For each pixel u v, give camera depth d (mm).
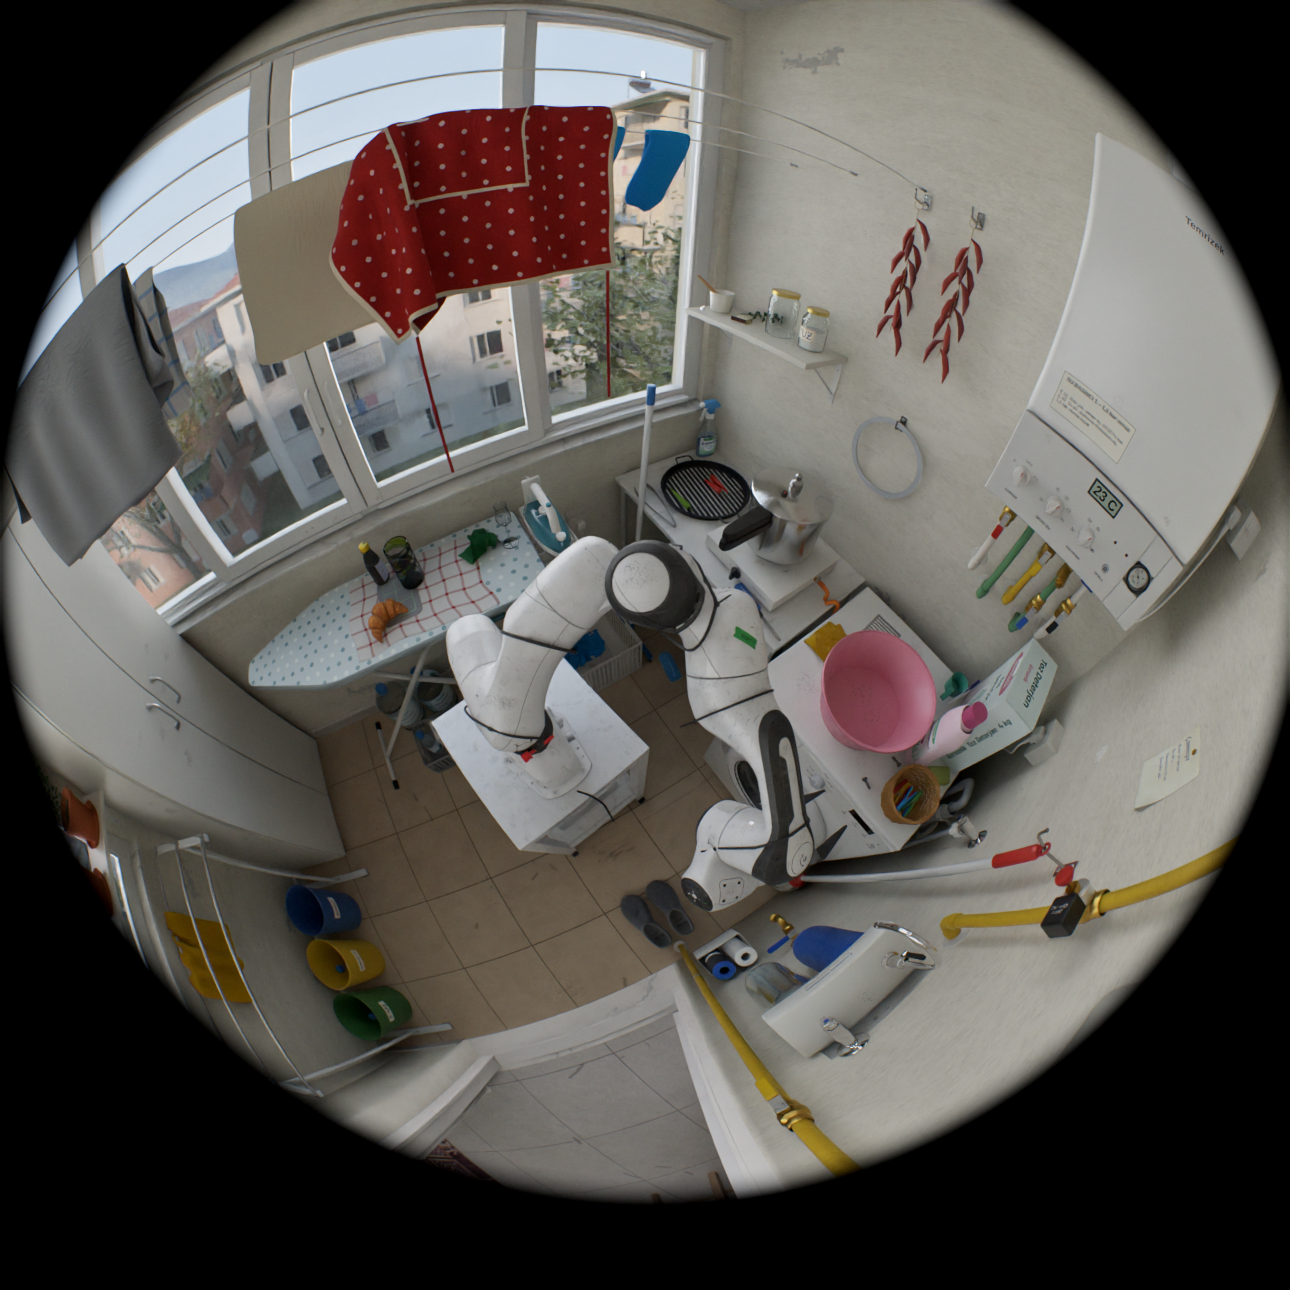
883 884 685
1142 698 302
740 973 666
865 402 1007
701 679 504
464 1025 673
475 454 1174
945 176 468
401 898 1043
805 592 1220
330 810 1175
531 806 767
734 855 446
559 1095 465
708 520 1411
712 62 587
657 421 1447
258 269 341
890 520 1092
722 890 440
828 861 1172
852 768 806
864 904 654
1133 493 296
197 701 676
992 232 467
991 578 762
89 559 294
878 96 429
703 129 788
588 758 848
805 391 1177
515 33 340
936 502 929
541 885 1199
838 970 325
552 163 412
